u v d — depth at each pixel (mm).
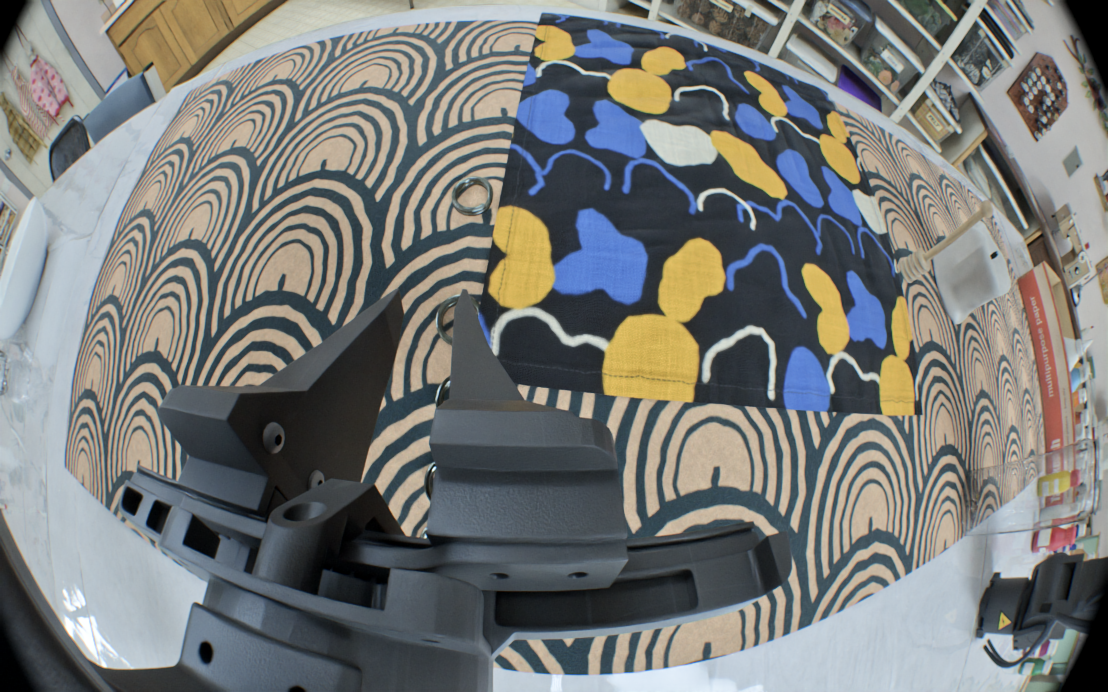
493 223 202
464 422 53
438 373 176
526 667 136
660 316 189
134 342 166
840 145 254
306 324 179
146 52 899
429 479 156
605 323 186
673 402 177
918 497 162
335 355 86
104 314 169
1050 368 179
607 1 1414
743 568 60
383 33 265
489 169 213
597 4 1454
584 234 201
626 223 205
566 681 137
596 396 176
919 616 135
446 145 219
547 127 225
